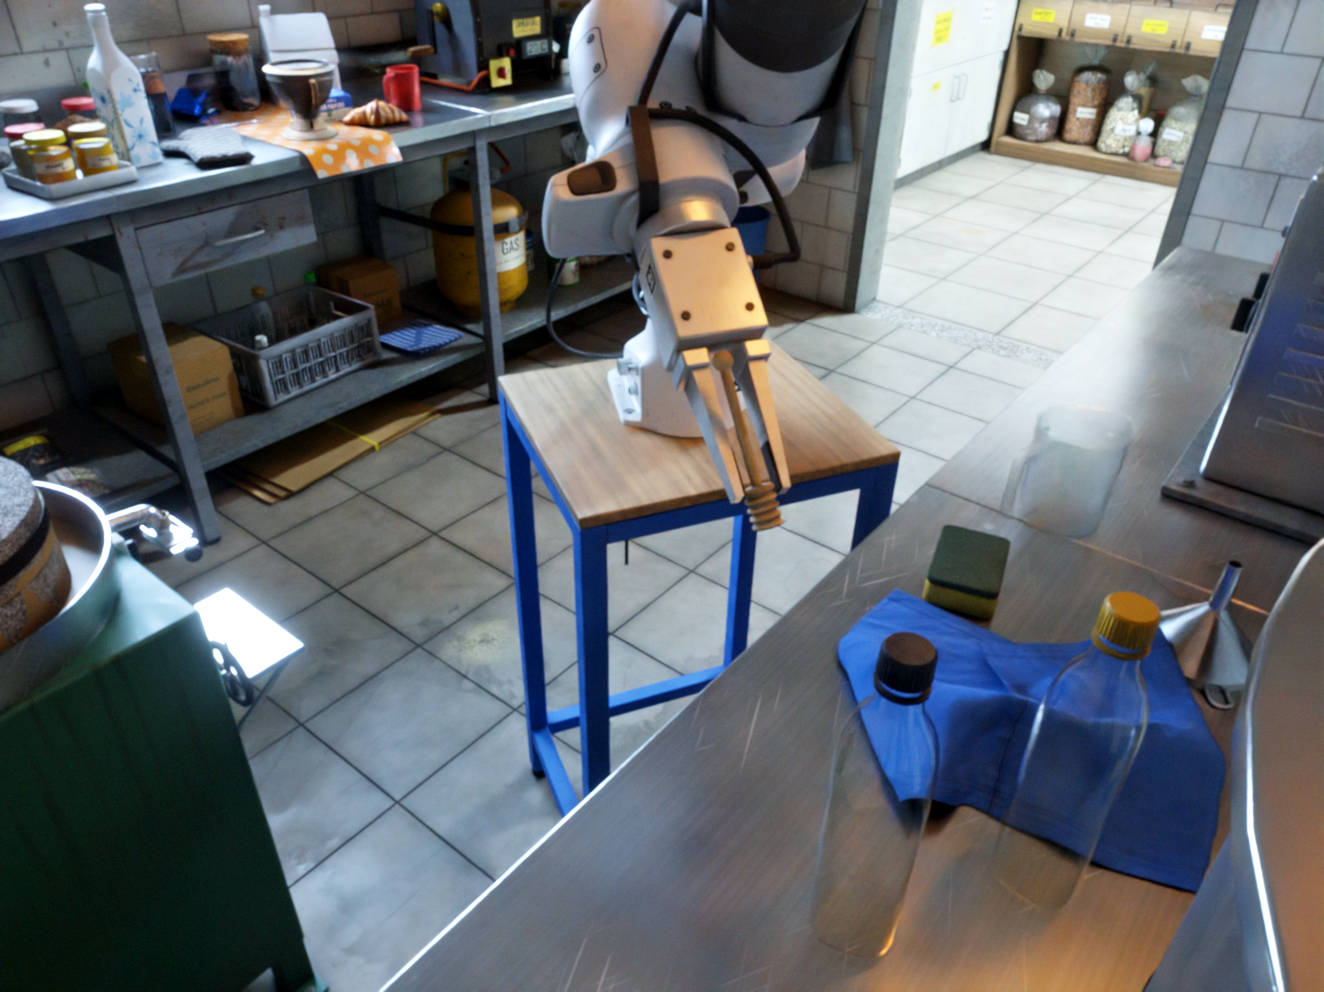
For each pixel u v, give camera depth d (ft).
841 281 12.168
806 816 2.285
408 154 8.091
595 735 4.242
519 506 4.851
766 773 2.391
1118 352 4.501
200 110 7.967
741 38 1.954
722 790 2.345
